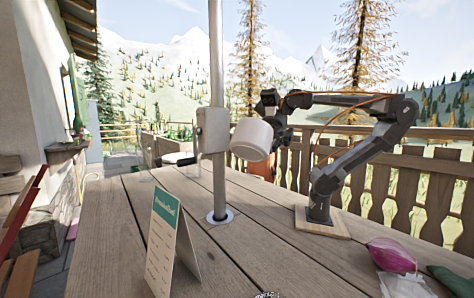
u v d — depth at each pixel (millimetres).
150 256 330
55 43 2180
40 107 1291
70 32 3557
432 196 904
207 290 317
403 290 316
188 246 317
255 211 587
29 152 1124
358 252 407
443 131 803
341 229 475
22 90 1077
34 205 1164
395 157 974
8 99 1044
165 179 897
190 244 305
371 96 439
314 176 512
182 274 350
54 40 2141
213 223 518
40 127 1235
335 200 1294
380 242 375
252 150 301
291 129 394
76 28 3456
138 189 771
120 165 3779
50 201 1244
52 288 1039
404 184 984
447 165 829
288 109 487
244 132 297
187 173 996
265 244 432
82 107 3409
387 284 328
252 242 439
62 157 1339
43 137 1272
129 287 323
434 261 381
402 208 1002
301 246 426
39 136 1192
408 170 966
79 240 448
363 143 478
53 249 1247
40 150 1177
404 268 323
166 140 2449
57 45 2298
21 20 1137
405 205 990
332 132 1837
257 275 347
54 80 1861
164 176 944
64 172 1775
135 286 325
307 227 484
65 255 1290
